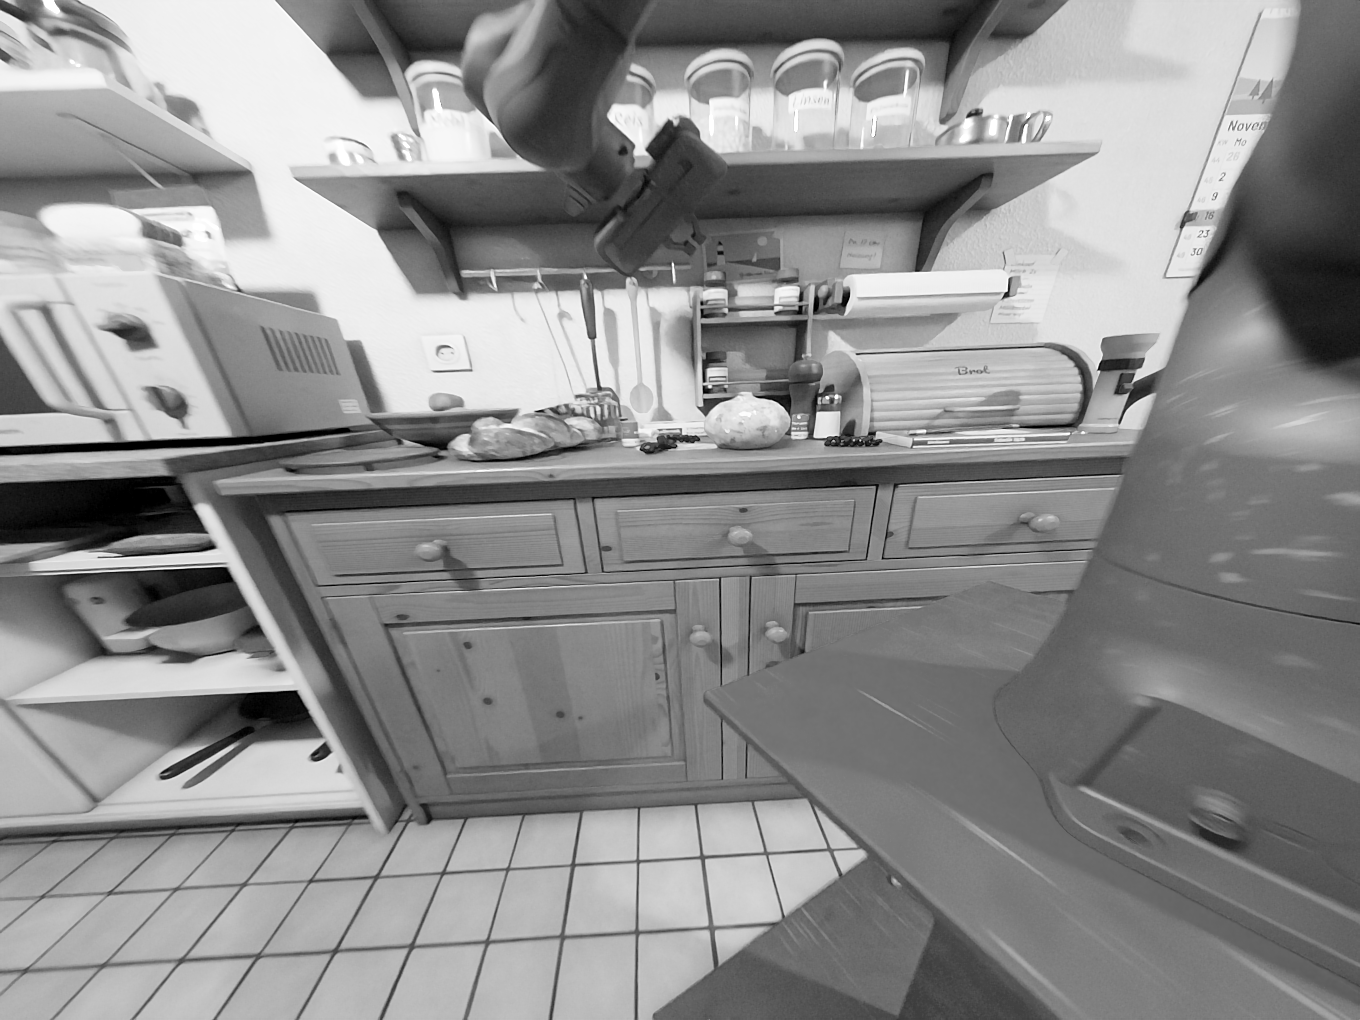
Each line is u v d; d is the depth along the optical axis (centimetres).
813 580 63.2
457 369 89.7
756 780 81.4
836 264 84.9
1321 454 13.8
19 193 76.0
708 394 88.3
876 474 56.7
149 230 55.1
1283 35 72.8
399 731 72.8
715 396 88.5
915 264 85.4
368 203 69.2
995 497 58.1
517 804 83.5
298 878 74.8
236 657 78.8
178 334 53.5
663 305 86.8
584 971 61.1
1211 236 19.4
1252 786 16.4
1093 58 73.5
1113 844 18.3
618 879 72.6
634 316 81.3
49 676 74.8
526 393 92.9
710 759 78.4
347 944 65.3
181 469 50.4
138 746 86.4
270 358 65.9
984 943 15.8
